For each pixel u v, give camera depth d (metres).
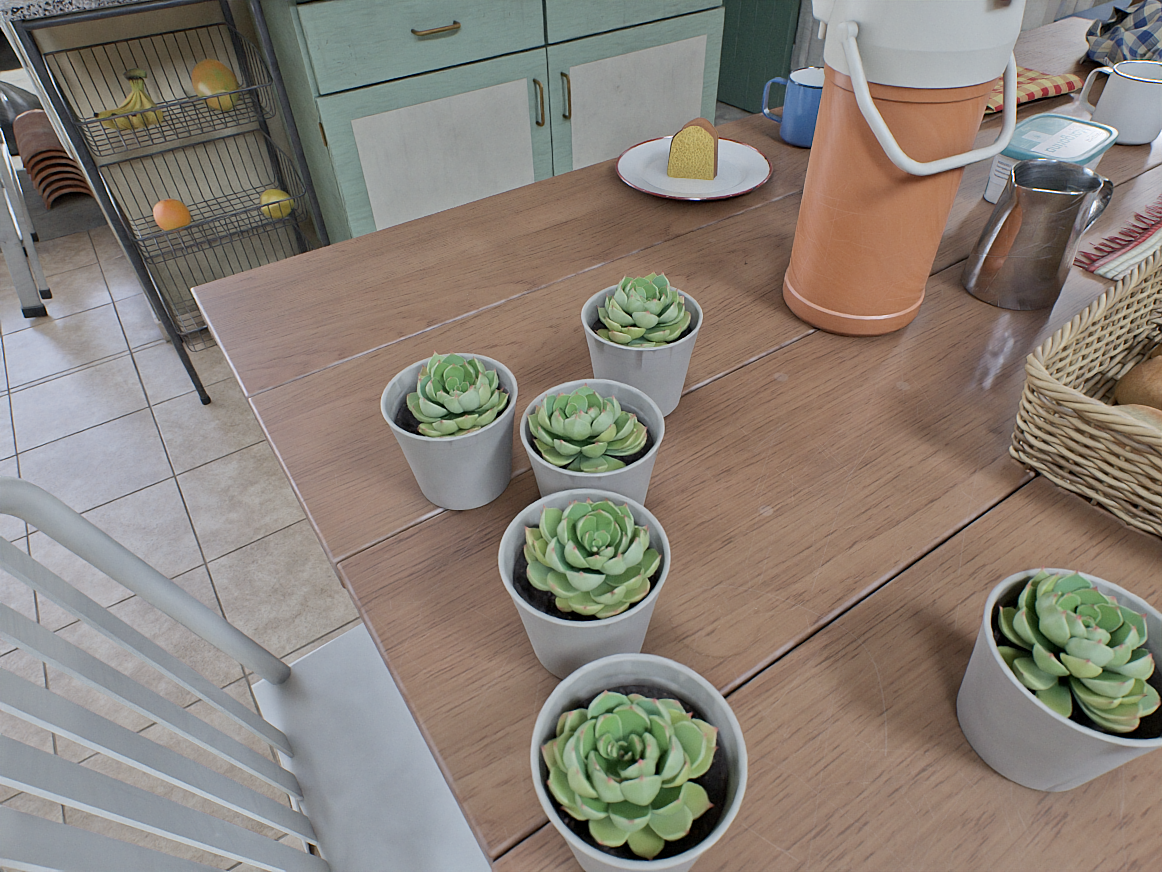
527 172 1.898
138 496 1.599
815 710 0.398
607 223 0.820
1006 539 0.478
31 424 1.790
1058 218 0.613
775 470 0.531
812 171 0.596
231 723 1.211
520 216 0.839
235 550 1.482
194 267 1.962
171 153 1.782
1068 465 0.486
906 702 0.400
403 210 1.765
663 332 0.528
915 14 0.474
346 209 1.686
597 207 0.850
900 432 0.556
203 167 1.838
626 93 1.930
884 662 0.417
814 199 0.600
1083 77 1.116
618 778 0.288
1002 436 0.549
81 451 1.713
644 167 0.914
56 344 2.041
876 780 0.370
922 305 0.680
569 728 0.311
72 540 0.542
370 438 0.571
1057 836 0.348
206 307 0.719
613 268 0.747
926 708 0.397
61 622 1.367
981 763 0.374
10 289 2.270
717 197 0.823
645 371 0.528
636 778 0.282
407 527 0.506
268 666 0.764
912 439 0.550
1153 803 0.358
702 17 1.930
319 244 2.120
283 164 1.940
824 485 0.519
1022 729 0.334
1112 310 0.545
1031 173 0.656
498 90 1.727
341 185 1.648
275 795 1.123
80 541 0.547
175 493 1.602
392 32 1.526
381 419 0.587
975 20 0.470
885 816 0.358
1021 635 0.337
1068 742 0.317
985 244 0.664
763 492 0.516
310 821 0.687
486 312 0.696
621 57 1.861
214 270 1.996
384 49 1.536
